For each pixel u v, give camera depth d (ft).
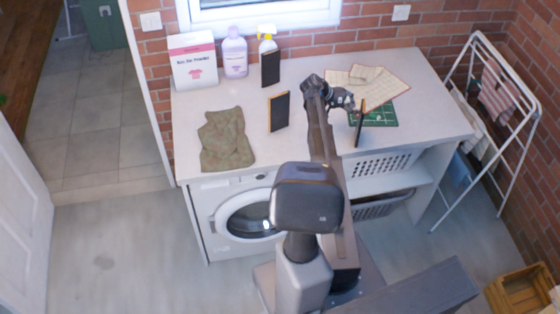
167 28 5.923
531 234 7.455
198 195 6.028
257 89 6.356
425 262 7.789
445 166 6.771
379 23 6.643
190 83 6.245
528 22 6.663
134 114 10.187
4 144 6.465
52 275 7.431
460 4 6.621
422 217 8.431
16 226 6.480
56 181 8.849
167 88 6.768
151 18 5.699
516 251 7.900
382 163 7.328
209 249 7.304
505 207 8.218
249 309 7.196
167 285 7.435
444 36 7.113
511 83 6.287
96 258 7.716
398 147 5.733
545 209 6.990
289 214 1.939
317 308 2.829
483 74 6.916
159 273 7.580
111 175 8.989
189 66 6.005
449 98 6.325
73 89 10.796
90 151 9.415
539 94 6.754
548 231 6.955
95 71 11.271
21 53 11.938
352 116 6.010
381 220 8.385
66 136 9.708
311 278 2.457
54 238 7.944
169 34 6.008
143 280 7.477
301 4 6.197
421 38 7.054
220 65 6.654
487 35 7.276
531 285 7.412
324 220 1.933
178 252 7.868
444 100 6.292
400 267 7.728
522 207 7.660
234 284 7.490
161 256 7.803
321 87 5.017
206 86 6.367
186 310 7.148
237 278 7.566
